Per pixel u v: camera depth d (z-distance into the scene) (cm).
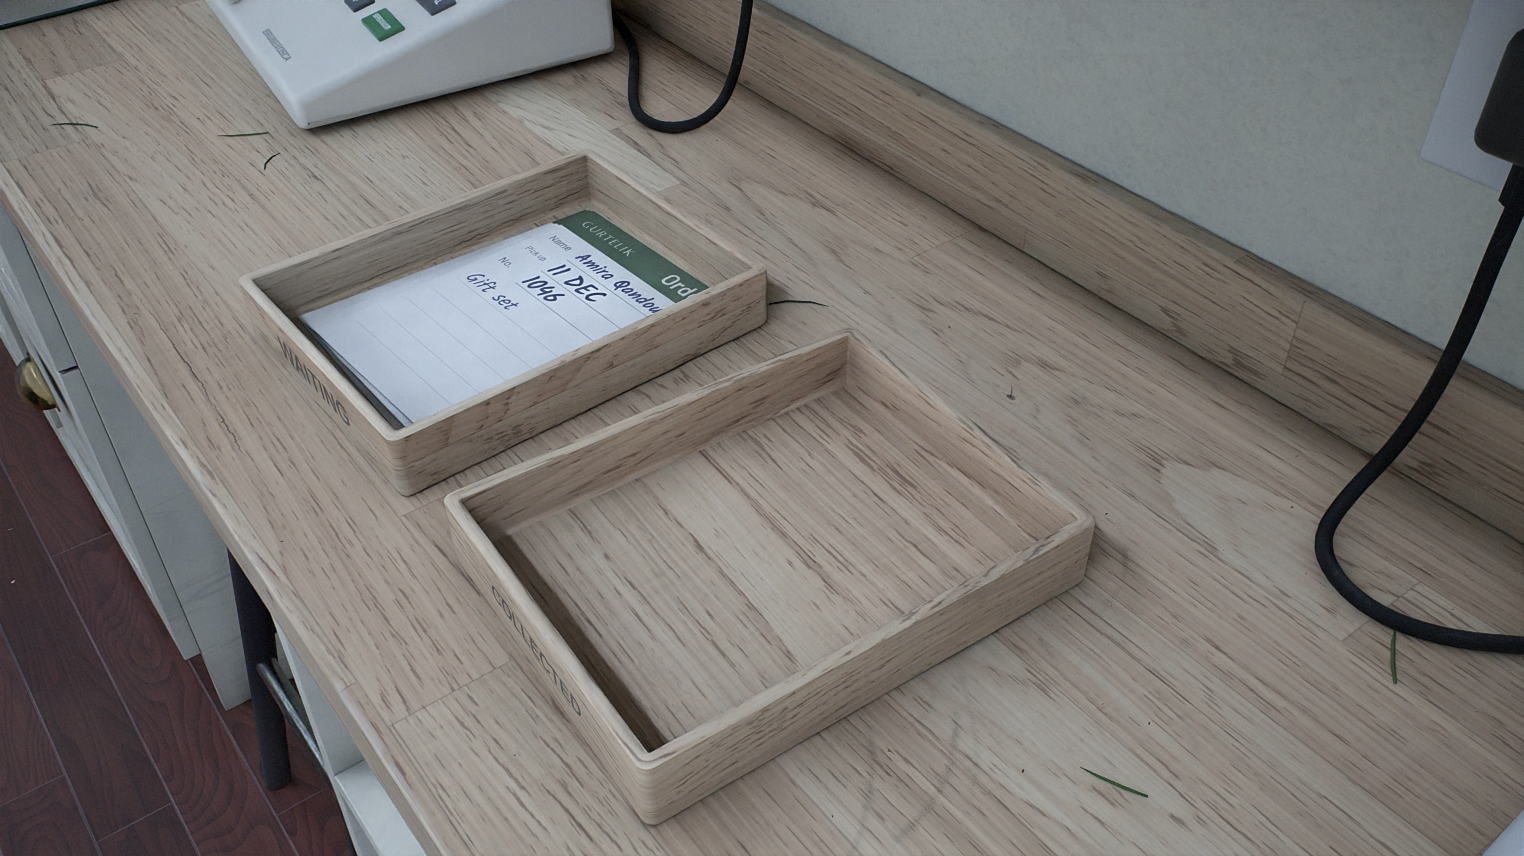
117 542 177.9
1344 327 51.1
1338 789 41.1
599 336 57.8
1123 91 56.9
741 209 67.3
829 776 41.6
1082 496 51.1
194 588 144.8
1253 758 42.0
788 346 58.5
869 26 68.6
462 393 54.9
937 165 66.4
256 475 52.5
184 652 148.8
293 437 54.3
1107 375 56.7
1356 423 52.5
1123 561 48.4
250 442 54.0
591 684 40.6
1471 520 49.9
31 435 194.7
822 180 69.4
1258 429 53.9
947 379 56.6
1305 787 41.2
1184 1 52.7
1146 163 57.5
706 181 69.5
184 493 137.9
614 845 39.9
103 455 130.6
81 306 61.7
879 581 47.1
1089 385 56.2
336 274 60.2
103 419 128.3
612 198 65.6
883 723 43.1
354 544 49.6
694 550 48.4
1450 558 48.4
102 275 63.3
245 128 74.3
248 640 131.3
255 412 55.5
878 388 53.9
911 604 46.3
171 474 135.9
